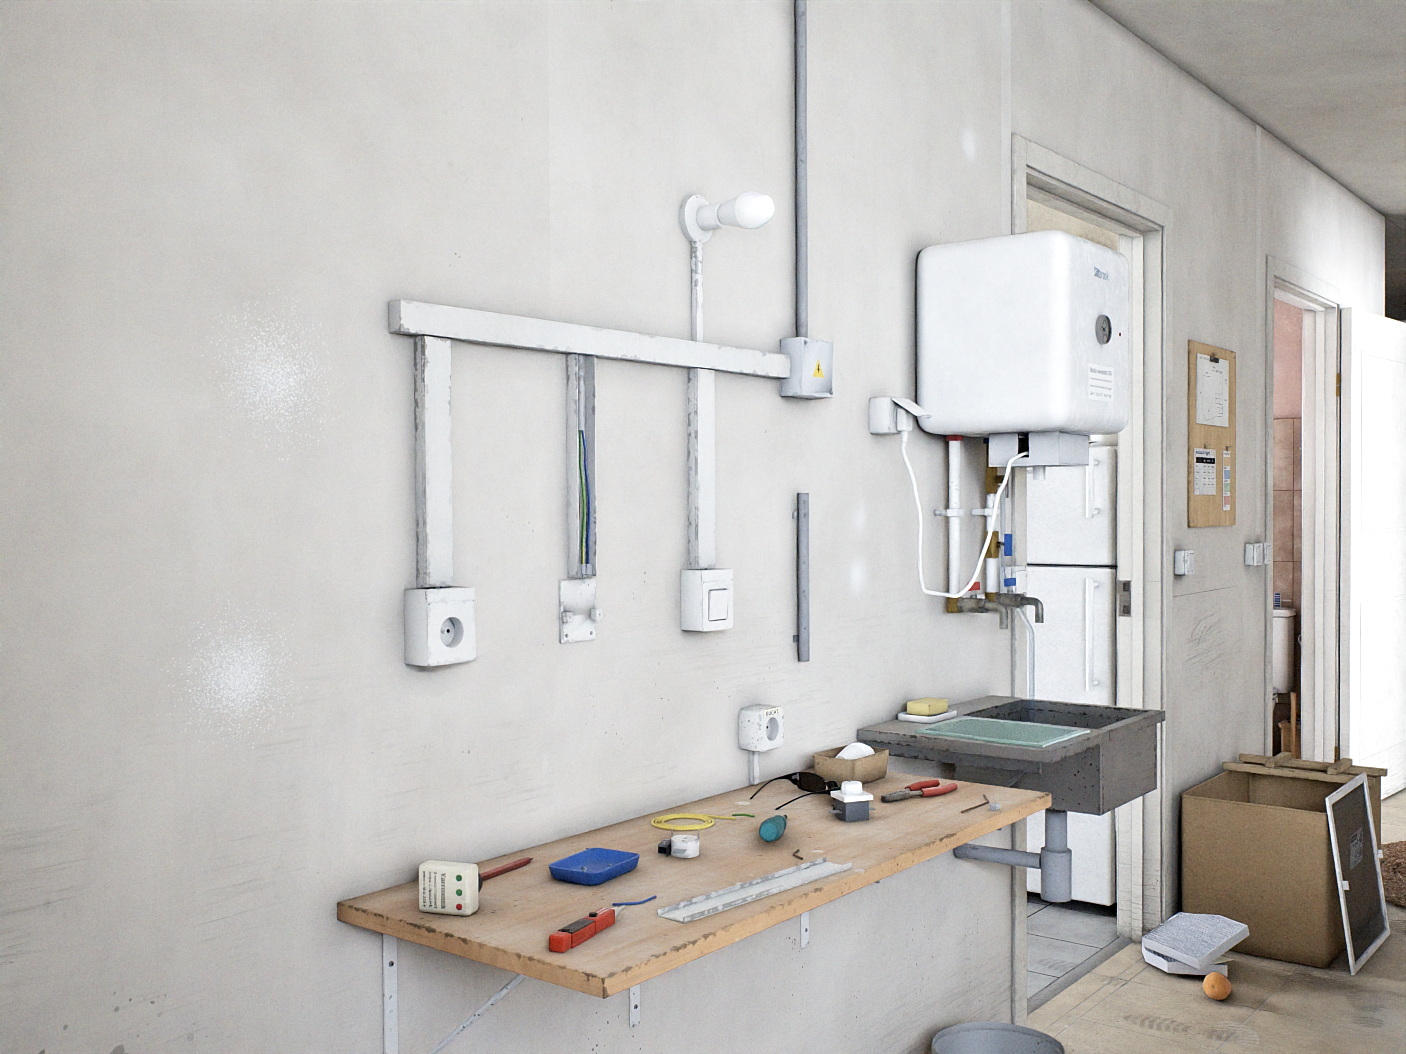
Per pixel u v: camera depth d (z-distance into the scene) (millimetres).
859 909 2621
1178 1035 3265
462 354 1814
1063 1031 3296
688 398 2188
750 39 2317
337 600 1659
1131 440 3943
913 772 2782
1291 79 4109
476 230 1831
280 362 1592
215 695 1529
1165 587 3904
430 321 1739
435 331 1746
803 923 2461
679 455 2176
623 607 2073
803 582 2421
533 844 1926
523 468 1904
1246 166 4506
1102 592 4159
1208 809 3898
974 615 2989
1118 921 4008
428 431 1738
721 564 2266
